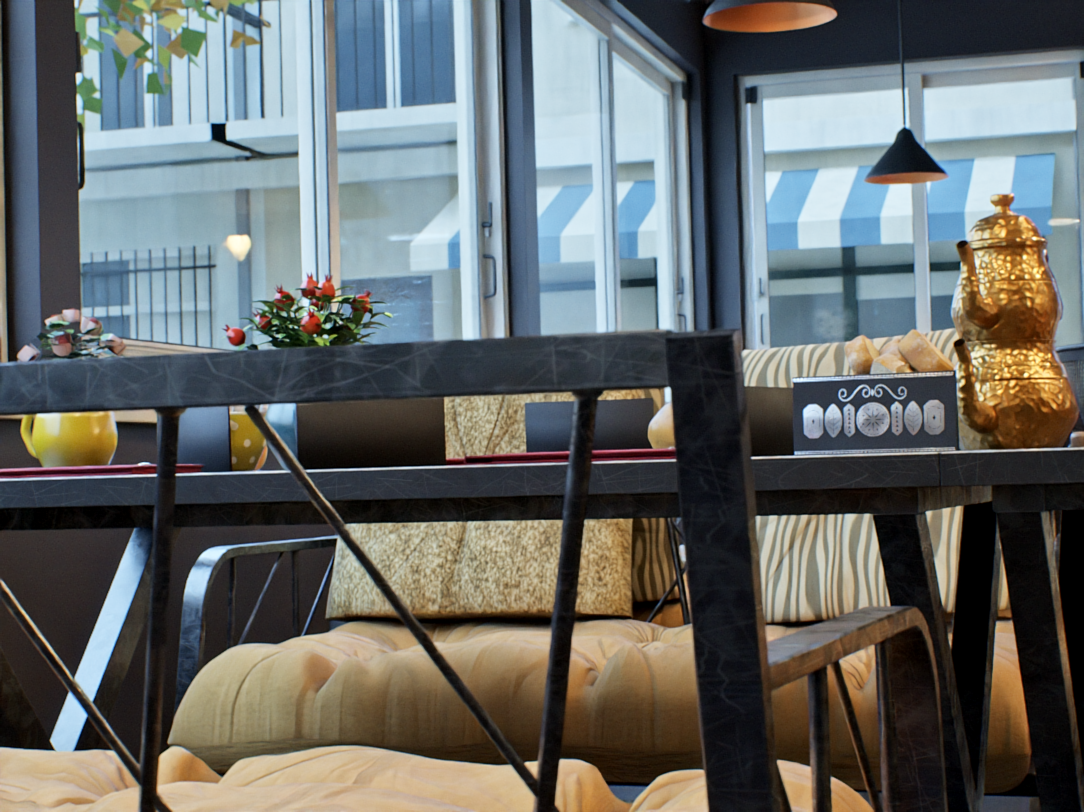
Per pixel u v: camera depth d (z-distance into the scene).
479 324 5.937
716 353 1.030
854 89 8.547
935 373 2.024
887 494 1.873
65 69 3.441
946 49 8.381
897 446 2.035
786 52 8.562
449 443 3.365
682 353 1.036
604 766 2.717
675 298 8.456
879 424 2.043
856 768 2.598
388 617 3.330
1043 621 1.906
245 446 2.564
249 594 4.071
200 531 3.870
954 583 2.988
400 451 2.093
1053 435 2.089
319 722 2.856
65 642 3.372
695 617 1.060
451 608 3.249
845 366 3.199
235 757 2.897
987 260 2.110
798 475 1.826
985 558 2.325
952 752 2.043
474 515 2.017
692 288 8.527
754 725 1.060
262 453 2.606
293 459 1.130
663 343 1.043
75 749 2.529
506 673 2.789
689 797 1.612
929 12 8.403
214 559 3.123
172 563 3.754
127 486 2.059
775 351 3.281
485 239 6.007
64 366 1.163
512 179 6.035
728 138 8.620
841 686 1.313
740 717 1.062
